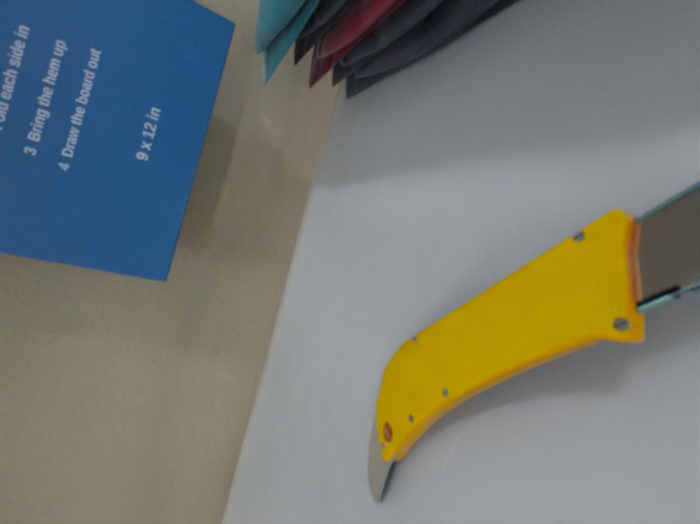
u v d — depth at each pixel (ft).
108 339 1.029
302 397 0.836
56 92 0.777
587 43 0.400
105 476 1.068
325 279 0.881
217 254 1.144
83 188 0.819
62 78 0.779
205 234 1.119
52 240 0.804
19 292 0.922
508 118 0.477
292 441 0.827
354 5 0.658
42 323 0.952
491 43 0.543
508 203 0.444
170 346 1.110
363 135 0.885
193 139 0.913
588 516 0.295
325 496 0.650
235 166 1.137
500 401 0.390
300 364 0.892
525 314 0.323
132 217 0.871
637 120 0.335
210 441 1.206
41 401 0.972
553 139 0.409
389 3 0.569
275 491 0.844
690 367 0.262
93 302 1.001
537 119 0.435
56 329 0.968
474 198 0.497
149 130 0.866
